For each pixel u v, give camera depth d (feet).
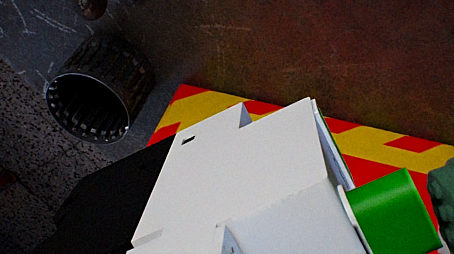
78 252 0.388
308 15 1.047
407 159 1.095
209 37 1.129
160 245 0.335
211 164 0.417
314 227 0.318
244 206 0.328
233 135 0.452
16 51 1.281
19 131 5.869
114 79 1.109
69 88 1.221
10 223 6.910
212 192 0.369
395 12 1.001
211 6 1.086
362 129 1.145
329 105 1.154
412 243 0.329
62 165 6.021
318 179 0.313
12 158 6.160
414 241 0.328
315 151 0.348
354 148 1.106
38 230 6.851
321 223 0.318
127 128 1.162
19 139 5.944
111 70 1.126
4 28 1.250
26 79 1.325
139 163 0.509
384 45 1.044
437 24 0.995
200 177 0.404
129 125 1.141
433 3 0.975
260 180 0.349
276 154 0.374
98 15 1.018
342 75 1.104
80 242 0.403
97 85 1.281
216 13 1.093
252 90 1.180
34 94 5.494
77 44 1.225
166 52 1.178
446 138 1.131
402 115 1.124
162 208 0.386
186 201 0.376
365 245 0.326
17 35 1.253
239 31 1.104
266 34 1.093
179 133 0.534
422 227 0.325
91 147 5.740
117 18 1.158
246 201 0.332
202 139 0.482
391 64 1.064
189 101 1.168
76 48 1.232
